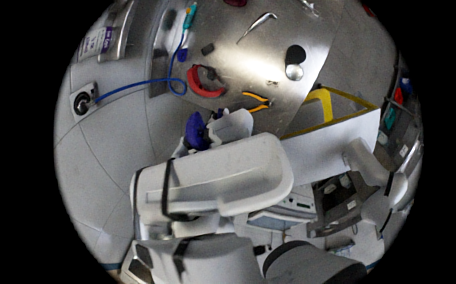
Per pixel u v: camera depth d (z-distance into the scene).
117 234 0.194
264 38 0.247
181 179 0.100
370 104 0.273
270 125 0.416
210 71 0.330
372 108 0.251
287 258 0.072
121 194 0.297
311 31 0.185
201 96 0.338
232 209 0.067
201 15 0.215
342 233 0.848
